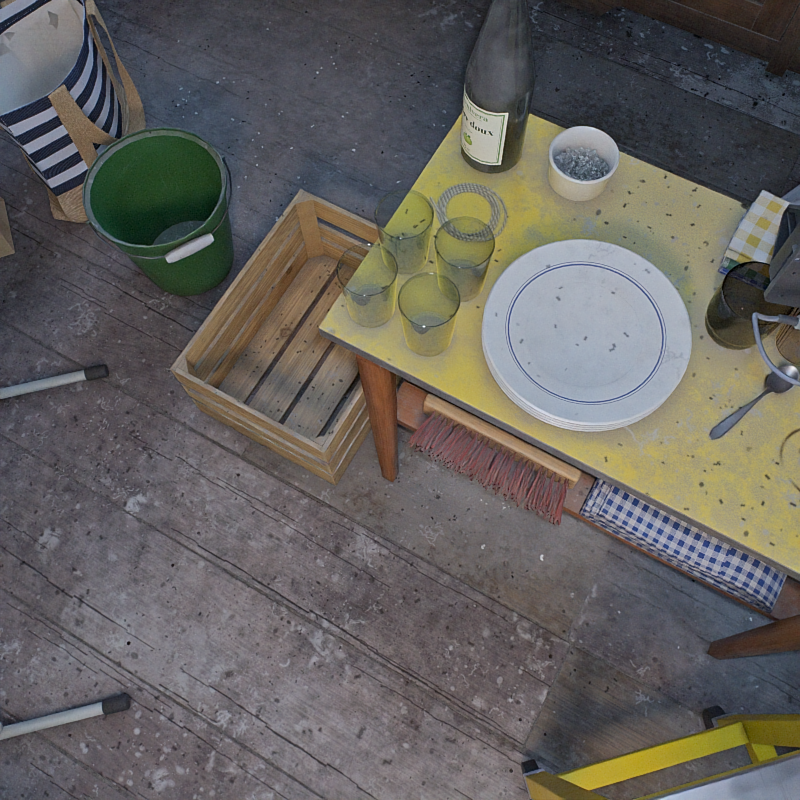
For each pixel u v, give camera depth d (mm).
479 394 946
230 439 1676
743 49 1945
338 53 2059
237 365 1727
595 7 2060
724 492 895
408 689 1486
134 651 1524
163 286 1770
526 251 1017
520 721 1460
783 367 942
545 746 1446
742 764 1427
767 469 904
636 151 1923
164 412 1705
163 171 1735
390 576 1564
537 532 1589
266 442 1620
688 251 1011
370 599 1549
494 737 1454
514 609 1537
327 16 2107
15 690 1502
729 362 953
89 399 1719
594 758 1437
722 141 1927
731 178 1887
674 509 892
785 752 1431
